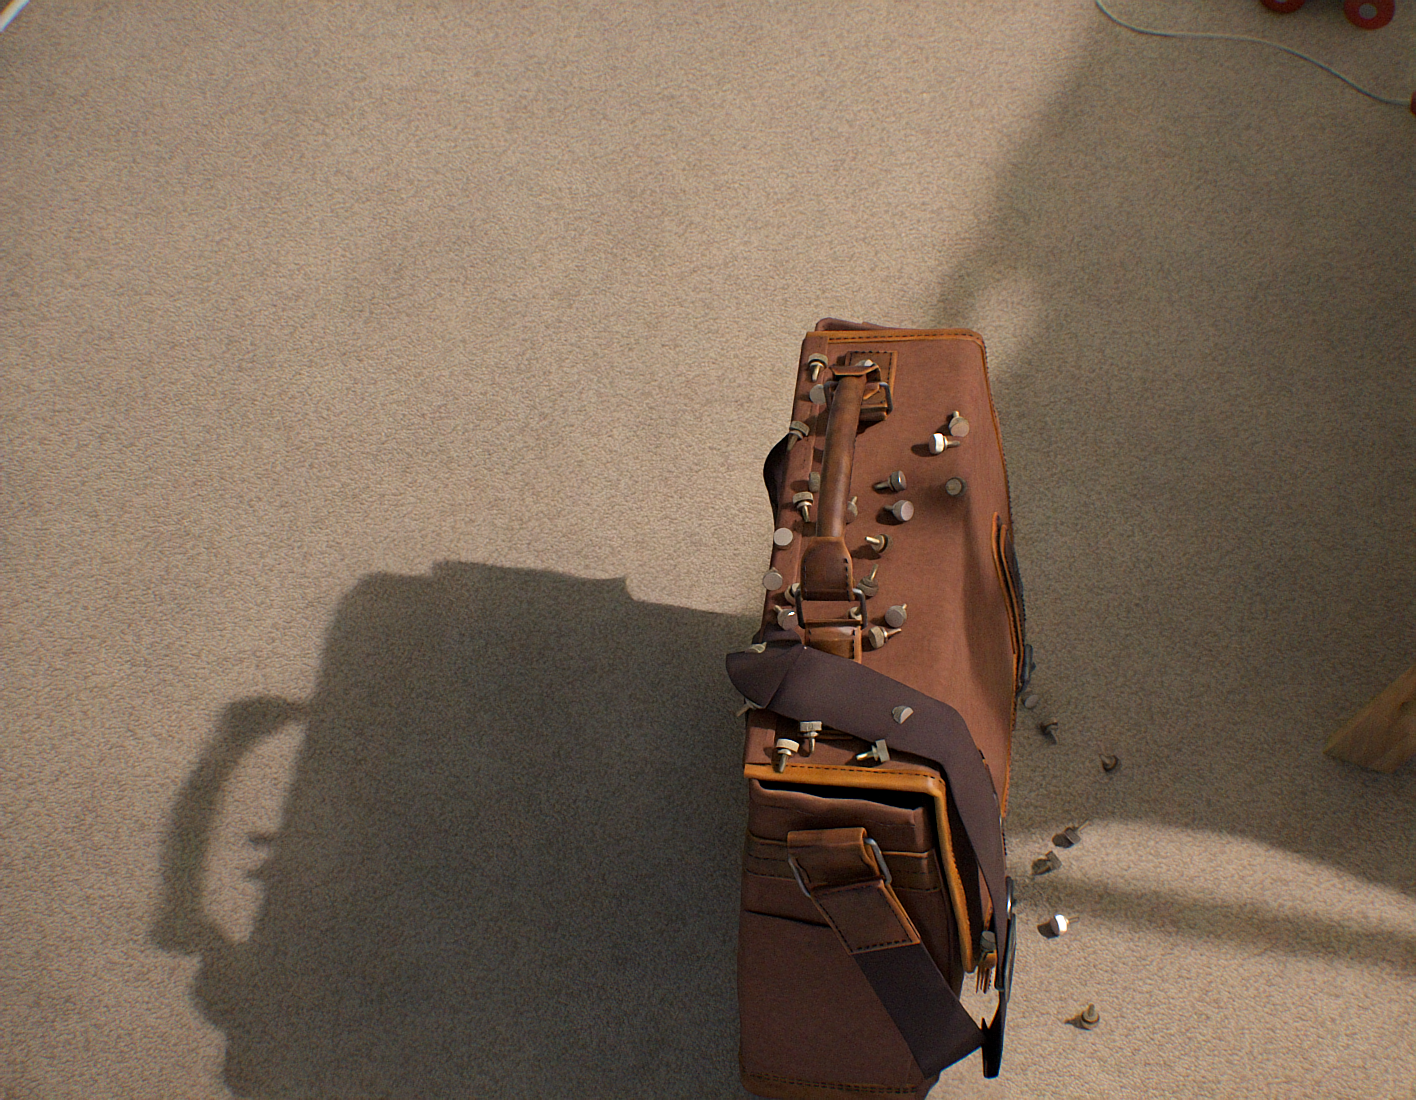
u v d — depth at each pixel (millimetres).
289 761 2338
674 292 2655
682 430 2554
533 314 2637
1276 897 2267
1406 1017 2204
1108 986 2218
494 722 2363
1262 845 2296
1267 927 2250
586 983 2216
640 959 2229
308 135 2776
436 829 2300
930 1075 2093
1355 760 2341
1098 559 2470
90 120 2786
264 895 2262
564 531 2484
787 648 1988
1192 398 2581
